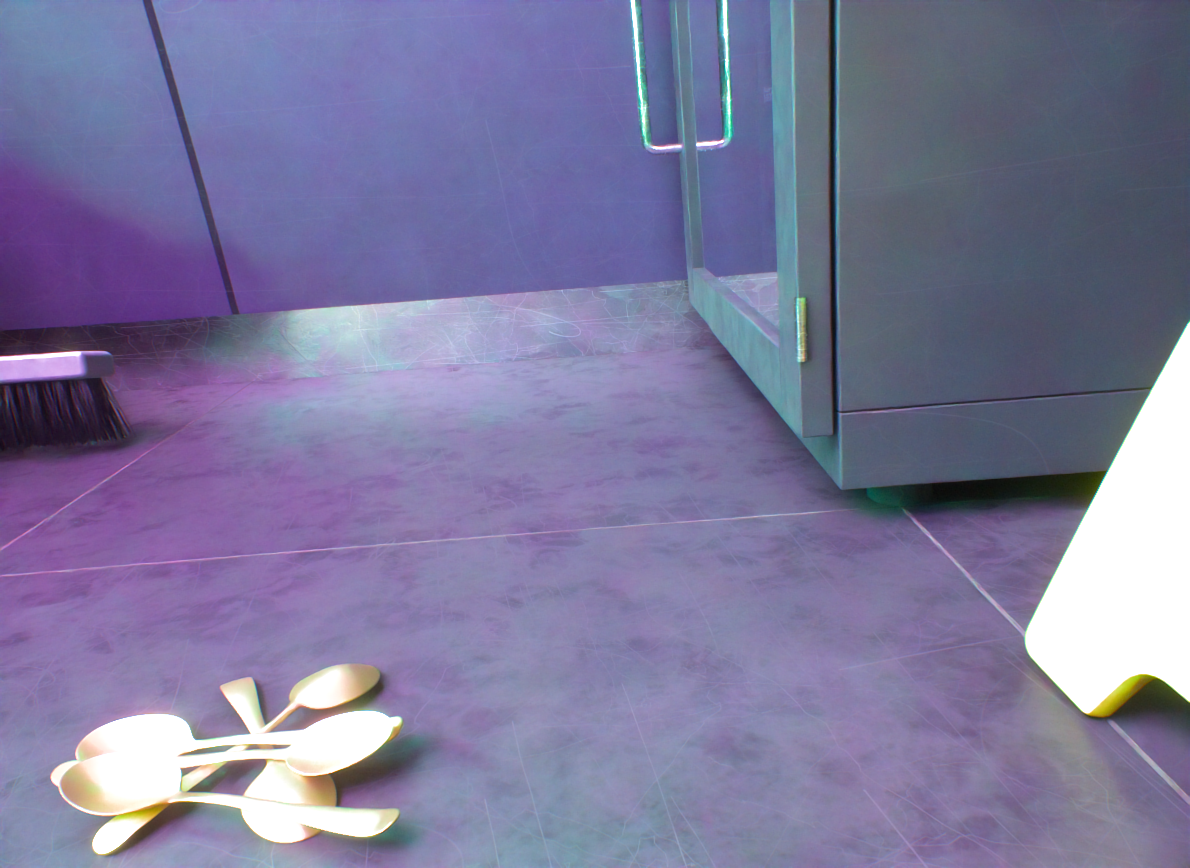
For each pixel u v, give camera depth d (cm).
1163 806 34.7
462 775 39.0
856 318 55.4
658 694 43.6
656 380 104.1
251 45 107.1
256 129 110.2
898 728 39.8
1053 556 54.3
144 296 117.1
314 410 103.1
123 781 39.1
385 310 118.0
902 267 54.4
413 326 118.8
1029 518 59.7
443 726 42.5
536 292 117.4
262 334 119.0
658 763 38.7
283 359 120.2
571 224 114.4
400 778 39.2
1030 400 57.4
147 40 106.9
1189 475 36.1
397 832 36.1
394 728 40.2
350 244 115.0
